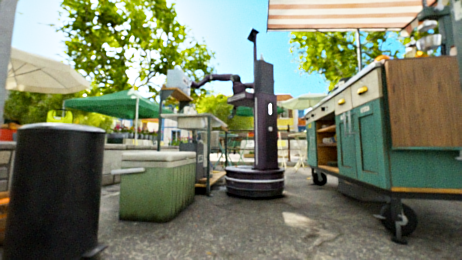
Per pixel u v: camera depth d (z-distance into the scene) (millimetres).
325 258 848
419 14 1310
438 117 959
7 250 717
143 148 3229
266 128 1910
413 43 1638
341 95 1543
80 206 811
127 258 840
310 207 1579
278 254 878
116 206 1578
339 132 1592
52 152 764
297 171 4025
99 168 908
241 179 1824
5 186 1473
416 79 993
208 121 2009
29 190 733
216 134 3135
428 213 1447
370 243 984
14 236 716
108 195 1940
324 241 1003
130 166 1299
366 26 2737
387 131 1034
